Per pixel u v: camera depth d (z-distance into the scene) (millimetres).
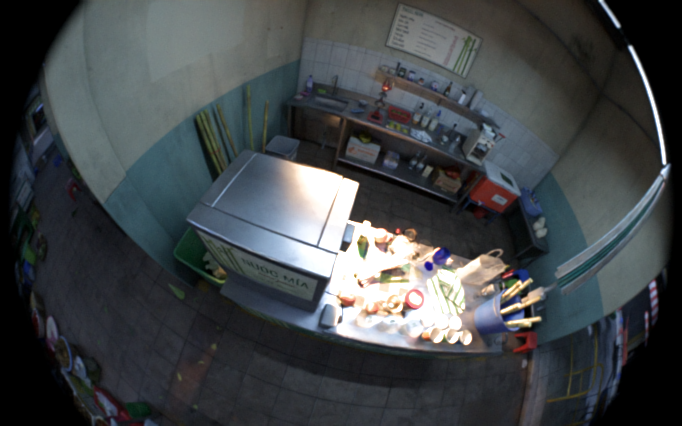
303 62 2170
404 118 2266
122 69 373
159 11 352
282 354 1343
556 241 1766
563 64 980
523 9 803
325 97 2380
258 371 1203
